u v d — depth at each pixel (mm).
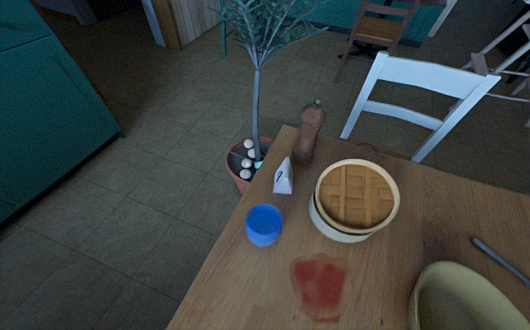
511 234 511
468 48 2673
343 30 2805
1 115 974
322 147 648
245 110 1845
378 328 394
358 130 1752
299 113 1848
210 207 1306
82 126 1279
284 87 2064
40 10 1324
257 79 798
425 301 418
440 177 599
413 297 378
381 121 1829
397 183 581
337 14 2676
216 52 2414
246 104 1892
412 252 475
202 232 1215
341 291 425
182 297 1028
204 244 1176
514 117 1916
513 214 541
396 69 799
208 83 2058
